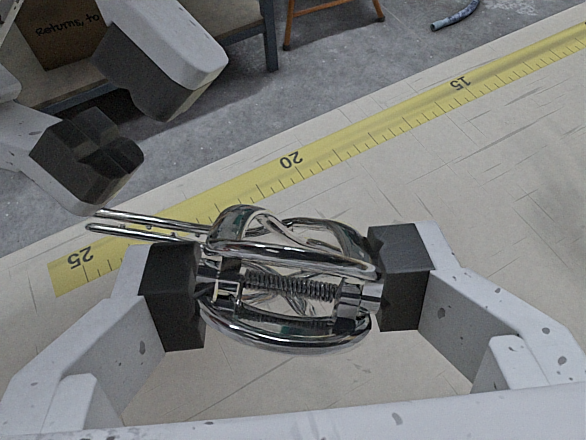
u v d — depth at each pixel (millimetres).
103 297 221
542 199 241
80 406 63
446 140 265
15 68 1371
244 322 76
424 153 260
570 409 52
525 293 214
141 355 85
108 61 81
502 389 65
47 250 236
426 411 53
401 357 200
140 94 83
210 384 197
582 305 209
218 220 90
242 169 259
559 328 70
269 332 74
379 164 257
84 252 234
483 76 292
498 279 218
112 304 80
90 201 99
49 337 211
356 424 52
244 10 1473
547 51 303
